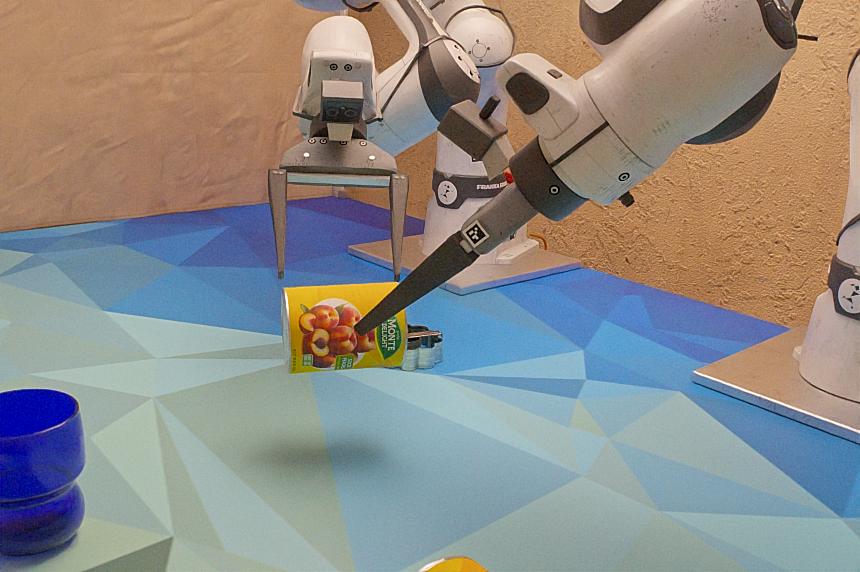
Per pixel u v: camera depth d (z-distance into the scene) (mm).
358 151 873
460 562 311
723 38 525
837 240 914
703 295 1606
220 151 1700
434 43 964
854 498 711
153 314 1080
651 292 1284
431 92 961
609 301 1229
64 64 1456
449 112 631
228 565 585
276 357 960
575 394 900
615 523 660
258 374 911
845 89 1343
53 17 1423
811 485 731
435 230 1358
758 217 1495
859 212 863
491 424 821
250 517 644
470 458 753
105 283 1196
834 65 1350
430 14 1016
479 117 644
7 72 1392
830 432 831
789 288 1471
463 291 1221
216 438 765
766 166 1468
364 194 2379
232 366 929
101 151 1534
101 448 735
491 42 1184
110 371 898
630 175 589
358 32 981
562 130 585
